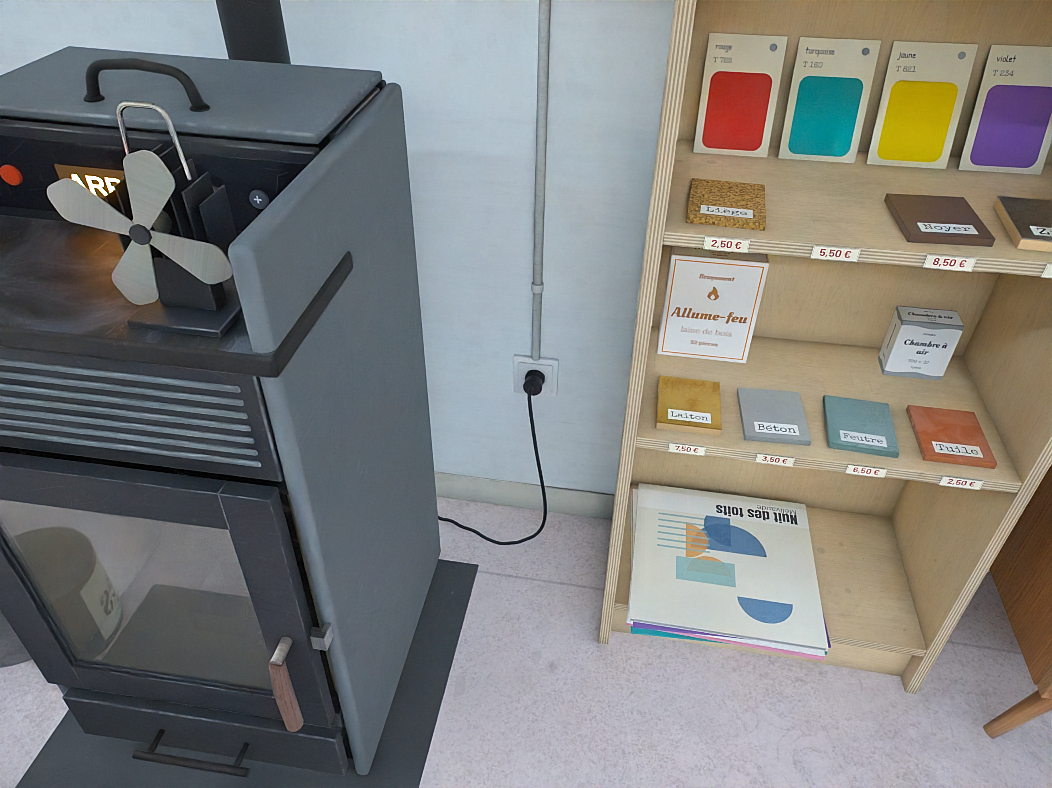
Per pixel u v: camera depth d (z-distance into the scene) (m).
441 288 1.366
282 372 0.722
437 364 1.472
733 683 1.358
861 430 1.107
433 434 1.586
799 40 1.025
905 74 1.021
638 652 1.402
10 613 1.006
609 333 1.366
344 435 0.904
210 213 0.679
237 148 0.801
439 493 1.681
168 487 0.801
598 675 1.365
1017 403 1.080
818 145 1.064
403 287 1.068
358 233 0.876
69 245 0.846
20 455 0.835
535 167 1.191
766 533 1.430
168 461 0.810
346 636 0.997
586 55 1.091
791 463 1.083
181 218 0.679
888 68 1.021
